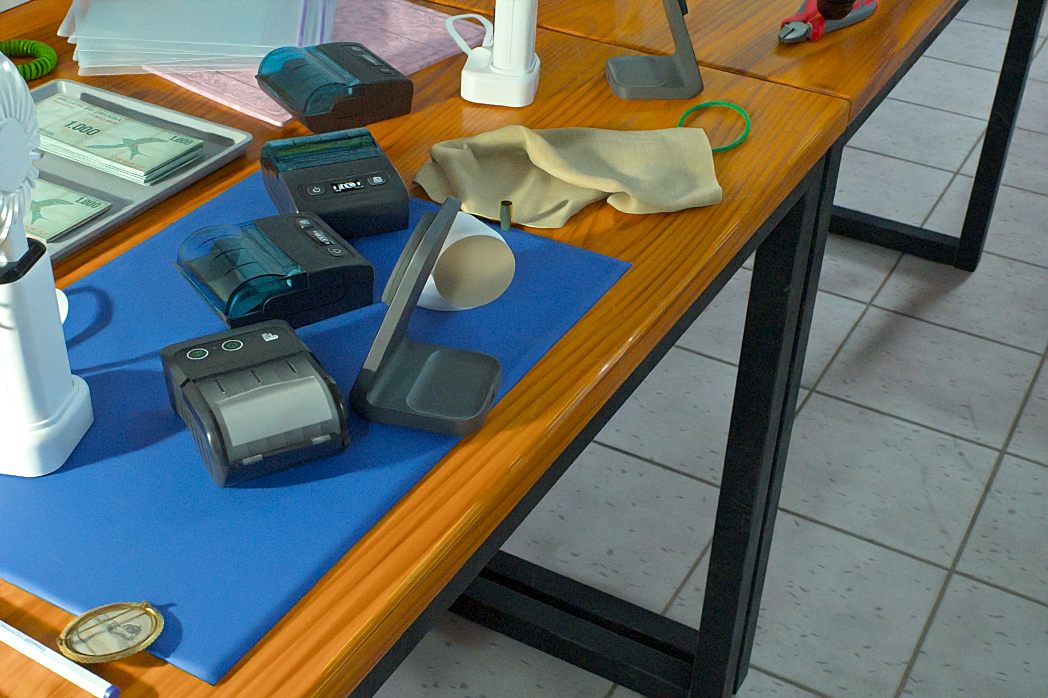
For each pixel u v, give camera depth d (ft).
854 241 8.439
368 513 2.349
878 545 6.147
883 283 8.046
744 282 7.990
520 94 3.742
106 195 3.261
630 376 3.012
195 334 2.785
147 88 3.796
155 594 2.172
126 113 3.633
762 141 3.644
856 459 6.646
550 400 2.648
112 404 2.581
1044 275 8.172
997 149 7.718
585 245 3.152
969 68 10.816
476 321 2.859
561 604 5.606
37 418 2.366
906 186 9.080
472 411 2.544
